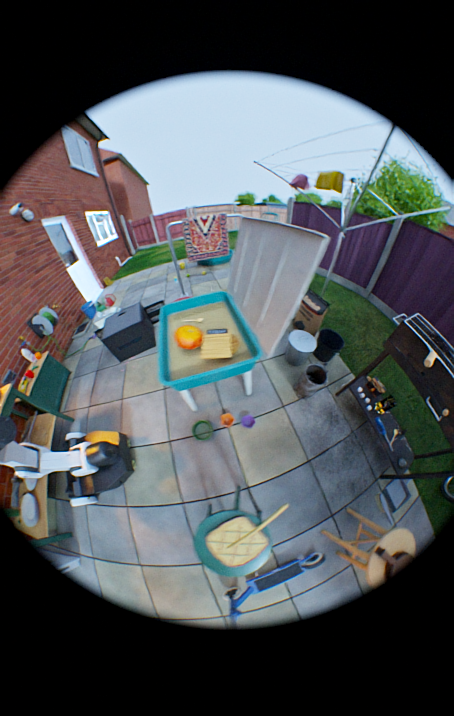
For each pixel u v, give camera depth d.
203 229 1.527
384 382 1.086
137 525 0.530
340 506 0.557
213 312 1.125
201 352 0.886
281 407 1.088
